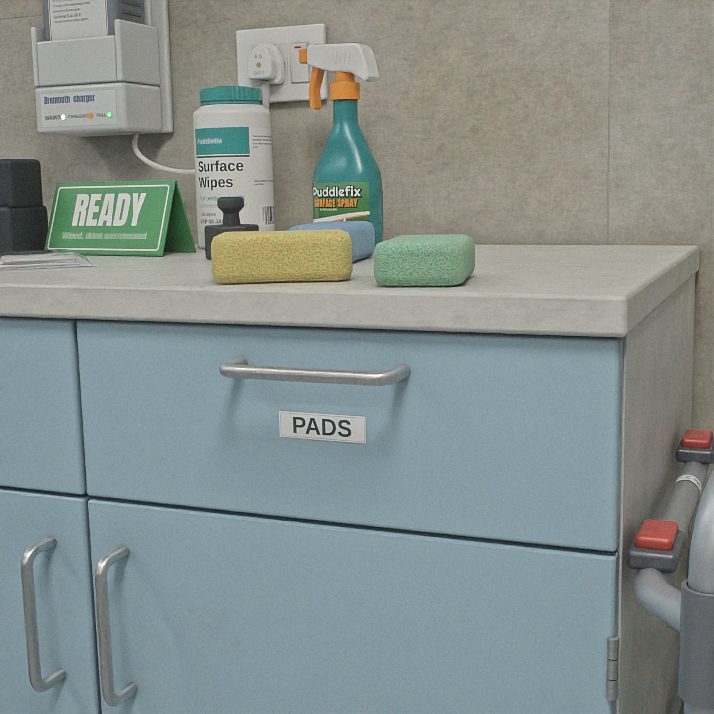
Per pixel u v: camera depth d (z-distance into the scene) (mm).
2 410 923
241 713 878
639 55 1163
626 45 1167
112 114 1307
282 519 841
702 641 639
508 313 735
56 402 900
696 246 1153
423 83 1258
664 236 1183
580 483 742
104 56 1299
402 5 1253
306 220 1341
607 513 738
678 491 926
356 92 1189
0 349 914
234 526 853
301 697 854
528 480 756
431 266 773
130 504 890
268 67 1288
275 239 829
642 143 1176
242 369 785
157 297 838
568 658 765
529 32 1203
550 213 1226
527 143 1223
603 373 725
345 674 836
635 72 1168
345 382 755
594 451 735
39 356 899
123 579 902
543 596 765
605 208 1202
